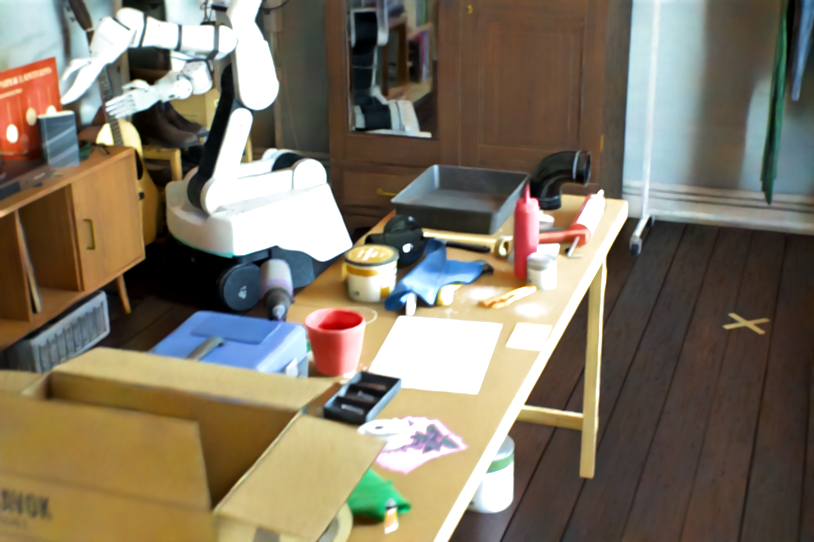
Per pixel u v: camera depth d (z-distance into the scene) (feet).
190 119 15.769
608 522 9.716
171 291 14.534
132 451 3.795
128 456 3.813
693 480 10.297
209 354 5.900
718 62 15.734
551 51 14.447
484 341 7.363
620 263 15.201
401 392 6.744
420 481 5.850
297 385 4.725
